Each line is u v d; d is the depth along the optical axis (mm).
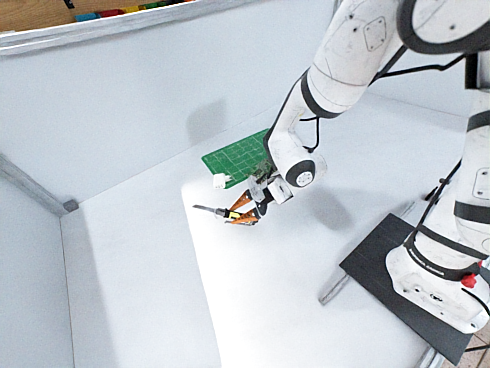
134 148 1022
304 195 878
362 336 536
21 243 646
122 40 789
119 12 1161
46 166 848
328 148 1073
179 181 1024
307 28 1277
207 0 854
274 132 586
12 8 995
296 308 595
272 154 596
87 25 690
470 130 321
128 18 739
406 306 548
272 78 1315
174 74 958
